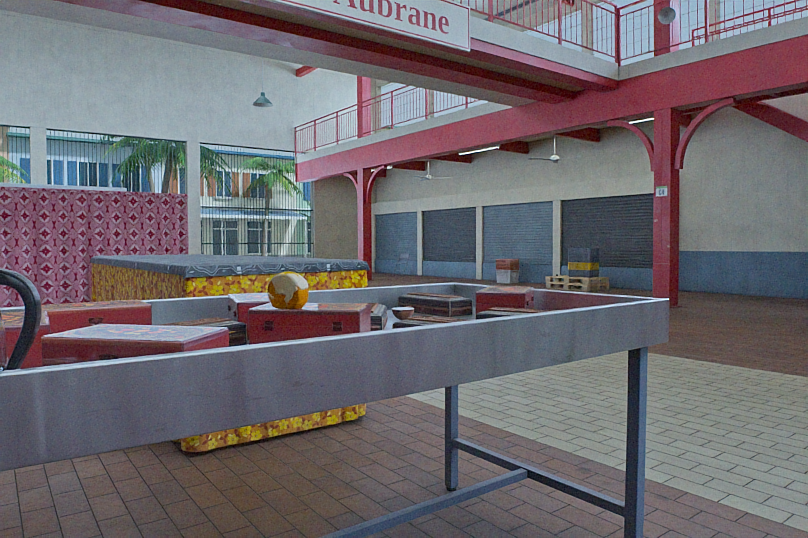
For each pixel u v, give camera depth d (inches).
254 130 768.67
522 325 53.60
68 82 636.08
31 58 613.67
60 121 632.77
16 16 603.62
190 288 112.07
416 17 288.14
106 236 335.90
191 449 113.05
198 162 725.86
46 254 316.94
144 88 684.57
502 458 87.93
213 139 736.30
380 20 275.35
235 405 37.43
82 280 329.65
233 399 37.34
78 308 56.84
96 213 332.49
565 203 584.53
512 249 644.58
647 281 511.97
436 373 47.54
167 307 71.45
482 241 680.76
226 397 37.06
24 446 30.39
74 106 640.59
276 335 55.45
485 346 50.81
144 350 37.60
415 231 786.41
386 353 44.49
